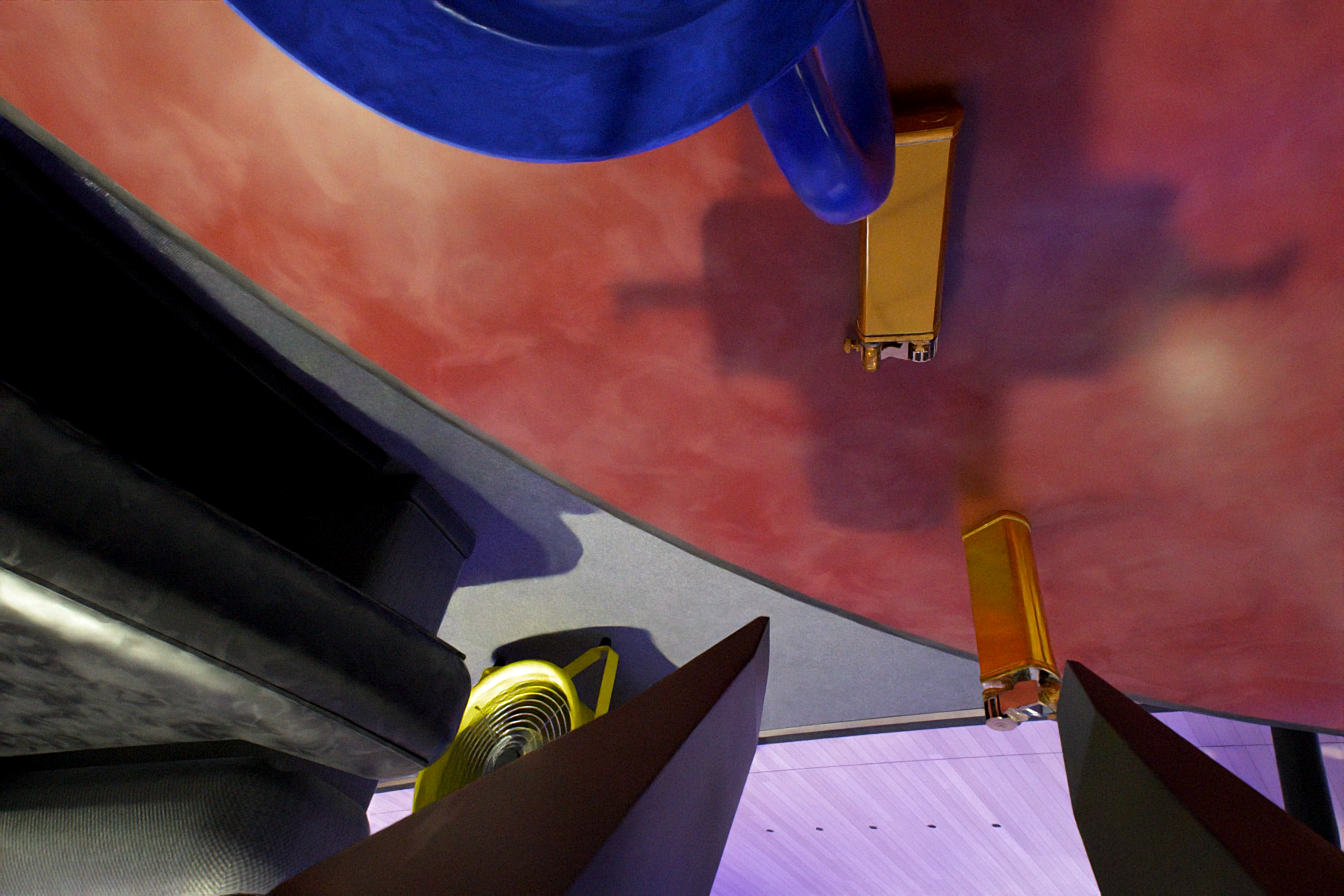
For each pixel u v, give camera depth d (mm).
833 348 279
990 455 303
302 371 1135
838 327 272
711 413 311
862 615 393
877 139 150
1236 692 384
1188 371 264
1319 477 287
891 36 207
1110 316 254
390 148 252
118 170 277
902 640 1373
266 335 1095
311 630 882
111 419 1220
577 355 301
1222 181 221
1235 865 78
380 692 916
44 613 768
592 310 284
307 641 875
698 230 254
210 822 919
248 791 940
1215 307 247
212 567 838
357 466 1207
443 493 1290
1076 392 276
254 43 237
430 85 115
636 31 138
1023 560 309
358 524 1229
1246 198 224
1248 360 258
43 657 823
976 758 1616
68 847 981
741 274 263
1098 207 230
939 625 388
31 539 747
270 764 975
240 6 105
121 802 992
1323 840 82
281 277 298
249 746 1008
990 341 267
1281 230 228
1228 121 211
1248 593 335
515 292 284
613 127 112
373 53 114
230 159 266
